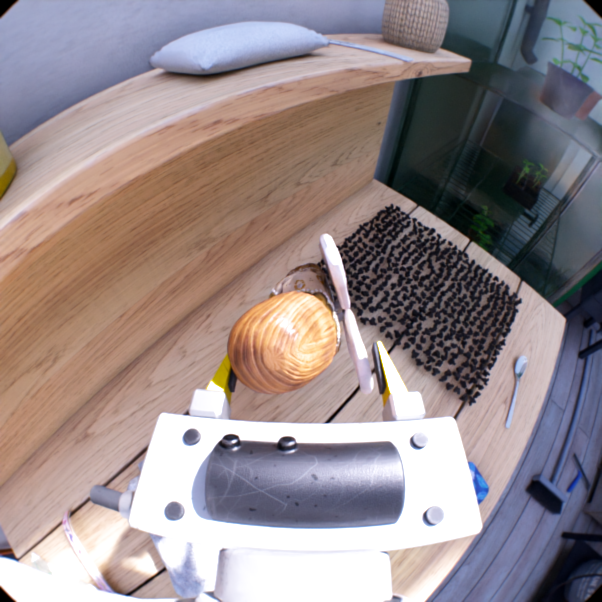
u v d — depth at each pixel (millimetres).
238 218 336
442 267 425
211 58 113
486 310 402
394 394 104
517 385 331
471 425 311
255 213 354
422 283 407
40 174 82
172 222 263
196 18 153
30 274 168
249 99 118
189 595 181
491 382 341
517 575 672
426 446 79
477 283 413
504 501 886
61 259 187
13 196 75
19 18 60
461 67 253
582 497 814
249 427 87
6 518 194
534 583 623
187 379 338
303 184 389
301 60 151
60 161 86
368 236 454
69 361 250
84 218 185
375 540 58
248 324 105
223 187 285
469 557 769
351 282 400
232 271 399
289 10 197
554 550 697
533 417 310
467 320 378
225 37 115
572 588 452
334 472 65
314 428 86
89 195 91
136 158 98
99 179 91
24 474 239
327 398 332
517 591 623
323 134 343
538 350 365
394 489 61
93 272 222
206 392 106
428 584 208
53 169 83
